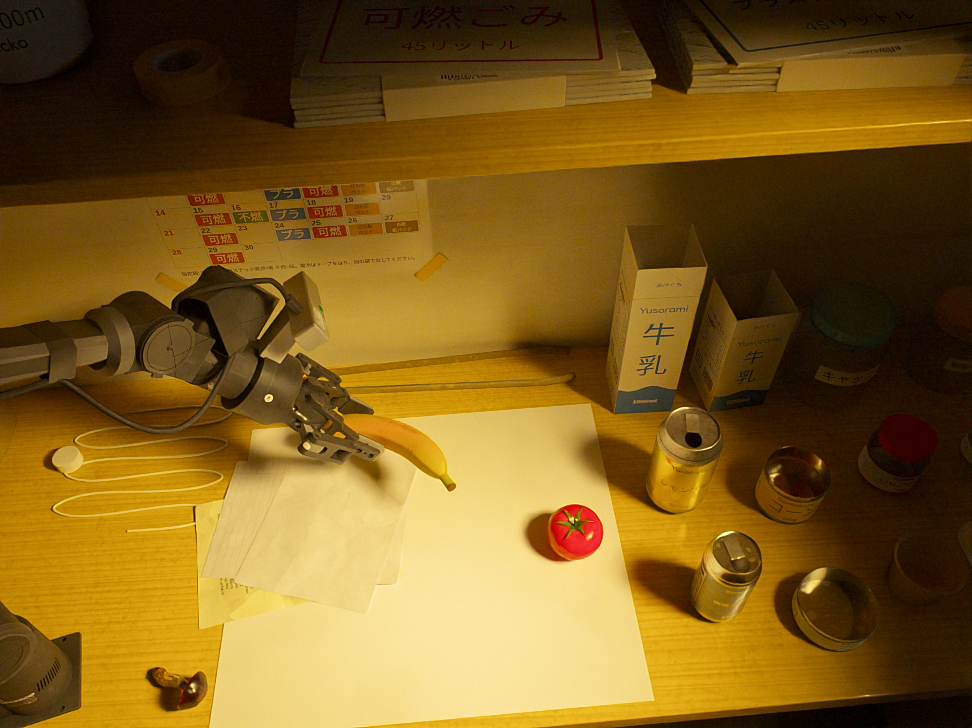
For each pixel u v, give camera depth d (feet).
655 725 3.580
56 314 2.985
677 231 2.716
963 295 2.996
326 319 3.118
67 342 1.921
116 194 1.609
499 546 2.746
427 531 2.793
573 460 2.977
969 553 2.597
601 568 2.681
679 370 2.933
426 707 2.394
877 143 1.662
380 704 2.403
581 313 3.207
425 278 2.989
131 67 1.875
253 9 2.064
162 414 3.180
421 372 3.293
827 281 3.179
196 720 2.389
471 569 2.691
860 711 4.320
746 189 2.793
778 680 2.423
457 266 2.961
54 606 2.645
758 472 2.924
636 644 2.505
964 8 1.789
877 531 2.750
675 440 2.555
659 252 2.785
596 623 2.554
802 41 1.707
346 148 1.625
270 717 2.386
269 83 1.808
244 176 1.601
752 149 1.649
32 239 2.714
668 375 2.953
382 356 3.309
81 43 1.852
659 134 1.629
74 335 1.957
